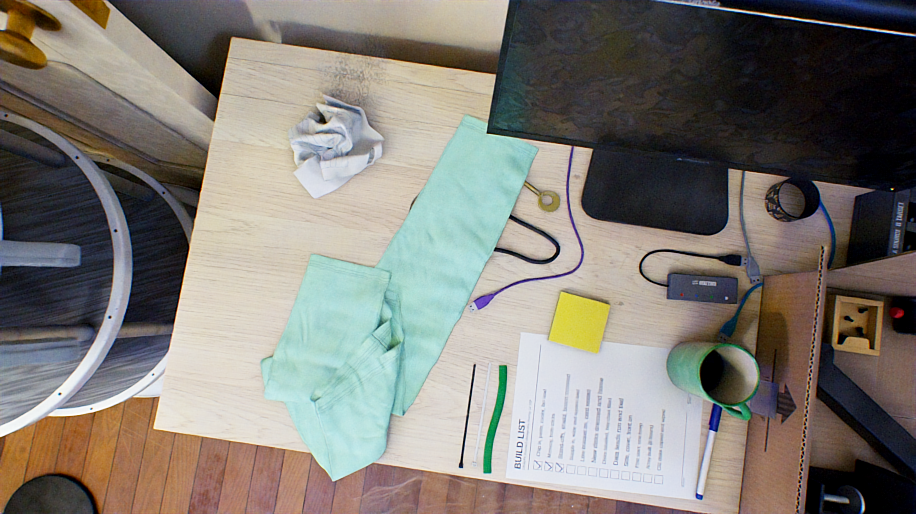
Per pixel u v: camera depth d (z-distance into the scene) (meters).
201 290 0.691
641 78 0.421
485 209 0.694
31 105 0.861
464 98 0.714
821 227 0.697
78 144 1.156
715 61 0.380
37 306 0.756
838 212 0.698
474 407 0.676
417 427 0.674
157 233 0.998
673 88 0.429
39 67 0.504
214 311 0.689
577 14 0.348
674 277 0.677
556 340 0.676
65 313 0.755
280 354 0.670
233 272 0.693
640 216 0.685
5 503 1.383
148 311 0.984
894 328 0.665
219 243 0.697
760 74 0.388
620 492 0.666
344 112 0.671
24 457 1.393
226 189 0.703
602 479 0.667
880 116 0.424
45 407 0.744
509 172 0.697
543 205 0.695
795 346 0.599
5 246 0.226
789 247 0.694
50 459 1.393
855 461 0.661
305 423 0.672
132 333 0.843
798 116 0.446
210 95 0.738
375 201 0.701
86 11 0.496
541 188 0.702
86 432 1.399
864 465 0.646
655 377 0.679
